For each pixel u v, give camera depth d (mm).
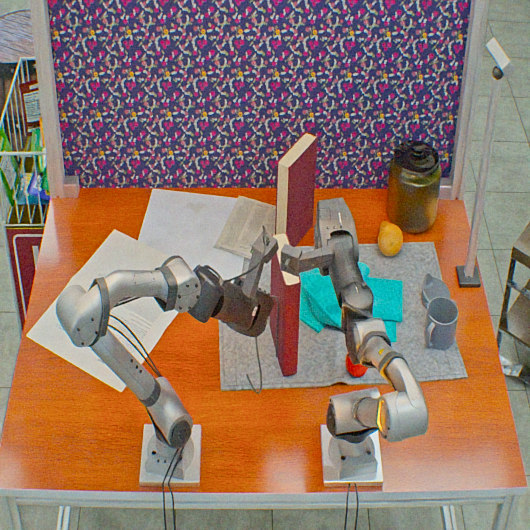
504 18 5040
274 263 2156
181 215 2578
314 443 2077
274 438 2084
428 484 2006
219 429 2098
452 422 2119
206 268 1884
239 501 2027
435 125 2563
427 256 2480
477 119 4388
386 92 2508
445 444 2078
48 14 2366
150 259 2458
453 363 2232
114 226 2544
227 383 2181
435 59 2457
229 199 2626
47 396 2148
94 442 2065
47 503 2016
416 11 2385
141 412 2125
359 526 2917
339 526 2917
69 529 2647
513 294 3613
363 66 2467
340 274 1919
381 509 2960
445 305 2283
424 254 2485
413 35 2421
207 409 2135
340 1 2370
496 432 2100
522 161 4181
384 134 2576
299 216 2465
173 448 1945
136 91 2495
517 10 5107
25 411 2117
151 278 1754
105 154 2595
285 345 2147
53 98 2454
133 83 2482
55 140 2521
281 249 1935
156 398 1888
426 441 2083
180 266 1803
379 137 2581
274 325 2233
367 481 1993
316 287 2348
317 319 2299
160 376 1994
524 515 2942
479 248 3786
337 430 1946
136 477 2007
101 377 2190
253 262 1947
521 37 4911
